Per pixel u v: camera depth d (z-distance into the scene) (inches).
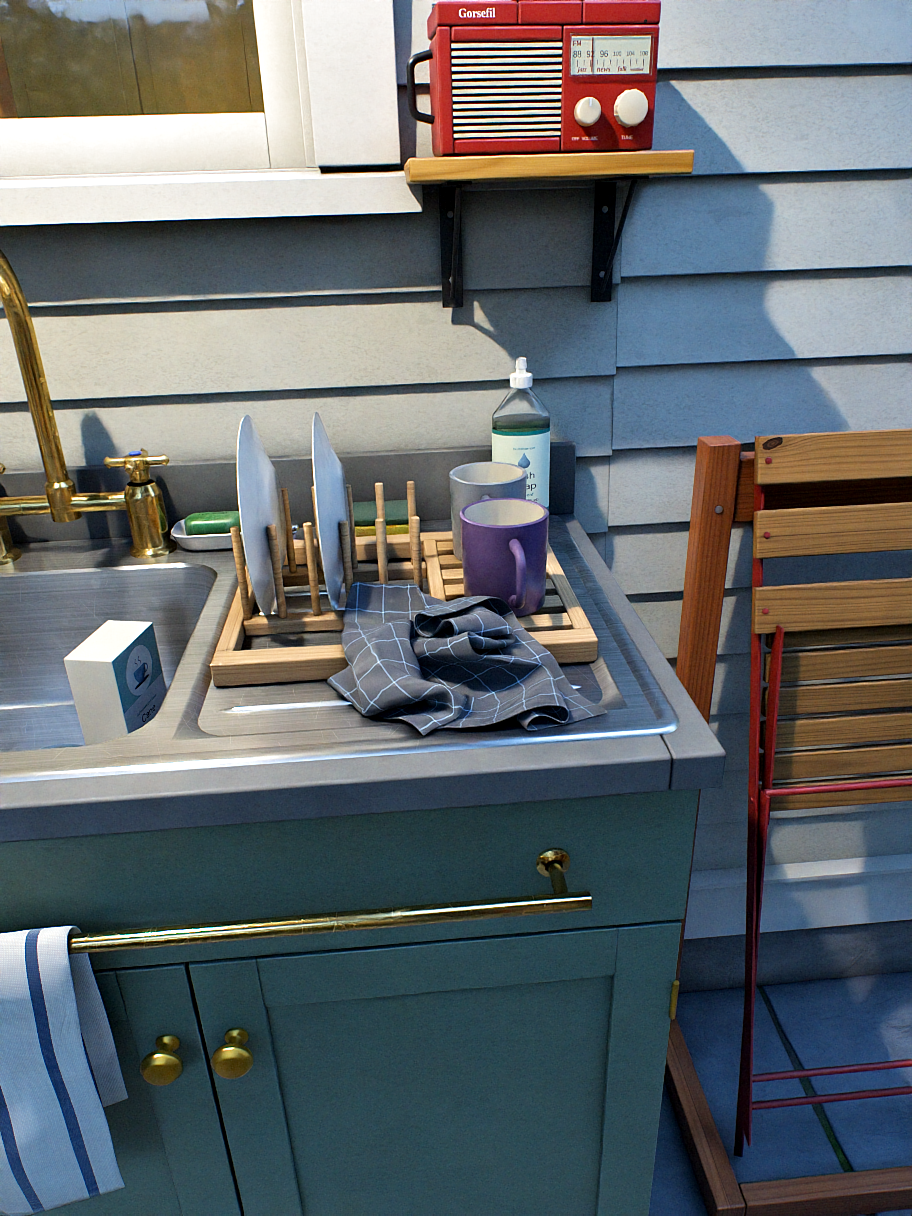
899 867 55.47
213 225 37.21
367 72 34.49
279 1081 30.59
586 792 24.56
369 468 41.27
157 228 37.08
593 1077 31.96
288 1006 29.07
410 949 28.06
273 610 34.21
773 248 39.37
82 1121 26.92
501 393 41.36
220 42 134.91
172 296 38.06
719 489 40.29
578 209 38.16
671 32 35.42
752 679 41.71
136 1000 28.00
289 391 40.54
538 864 26.76
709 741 24.91
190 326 38.88
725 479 40.10
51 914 26.18
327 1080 30.81
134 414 40.33
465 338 40.02
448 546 37.38
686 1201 47.16
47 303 37.75
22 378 36.04
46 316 38.26
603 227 38.05
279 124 38.83
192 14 133.07
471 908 24.94
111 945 24.26
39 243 36.91
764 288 40.30
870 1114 51.26
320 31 33.77
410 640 29.17
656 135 37.03
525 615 30.74
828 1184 45.83
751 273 40.02
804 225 39.13
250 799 23.69
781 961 59.18
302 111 35.82
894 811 54.86
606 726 25.48
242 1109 30.69
